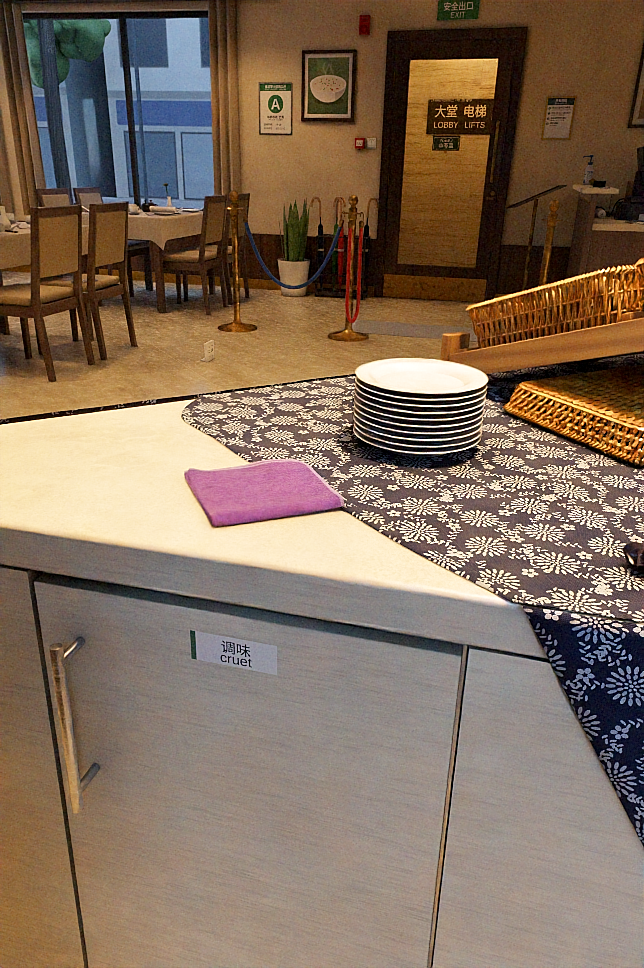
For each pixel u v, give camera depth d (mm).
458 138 6458
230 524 690
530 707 611
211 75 6761
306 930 792
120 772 776
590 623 563
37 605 717
